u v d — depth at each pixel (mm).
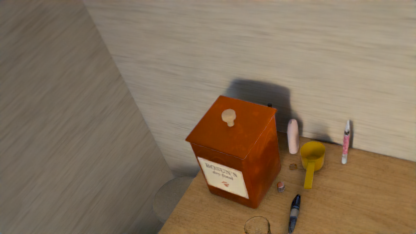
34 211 1035
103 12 973
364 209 856
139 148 1344
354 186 894
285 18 752
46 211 1070
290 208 893
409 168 894
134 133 1298
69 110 1037
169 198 1283
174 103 1160
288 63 839
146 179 1435
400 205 845
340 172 924
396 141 882
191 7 834
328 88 846
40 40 905
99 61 1076
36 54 906
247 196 867
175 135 1313
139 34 980
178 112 1190
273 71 878
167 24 907
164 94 1145
